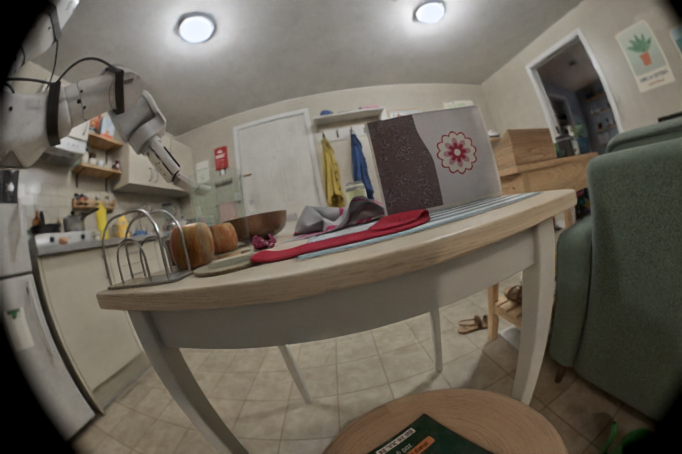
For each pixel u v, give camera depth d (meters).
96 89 0.138
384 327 1.215
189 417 0.162
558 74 2.147
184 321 0.184
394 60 2.005
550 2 0.843
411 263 0.163
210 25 0.917
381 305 0.210
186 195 2.226
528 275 0.248
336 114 2.248
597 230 0.291
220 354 1.035
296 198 2.397
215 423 0.184
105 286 0.619
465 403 0.206
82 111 0.129
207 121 2.216
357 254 0.177
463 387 0.582
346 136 2.456
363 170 2.310
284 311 0.199
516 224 0.176
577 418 0.202
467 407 0.197
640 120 0.653
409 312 0.214
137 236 0.972
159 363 0.162
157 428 0.323
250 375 0.846
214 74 1.478
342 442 0.182
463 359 0.742
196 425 0.162
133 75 0.196
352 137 2.309
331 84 2.299
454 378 0.648
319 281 0.155
